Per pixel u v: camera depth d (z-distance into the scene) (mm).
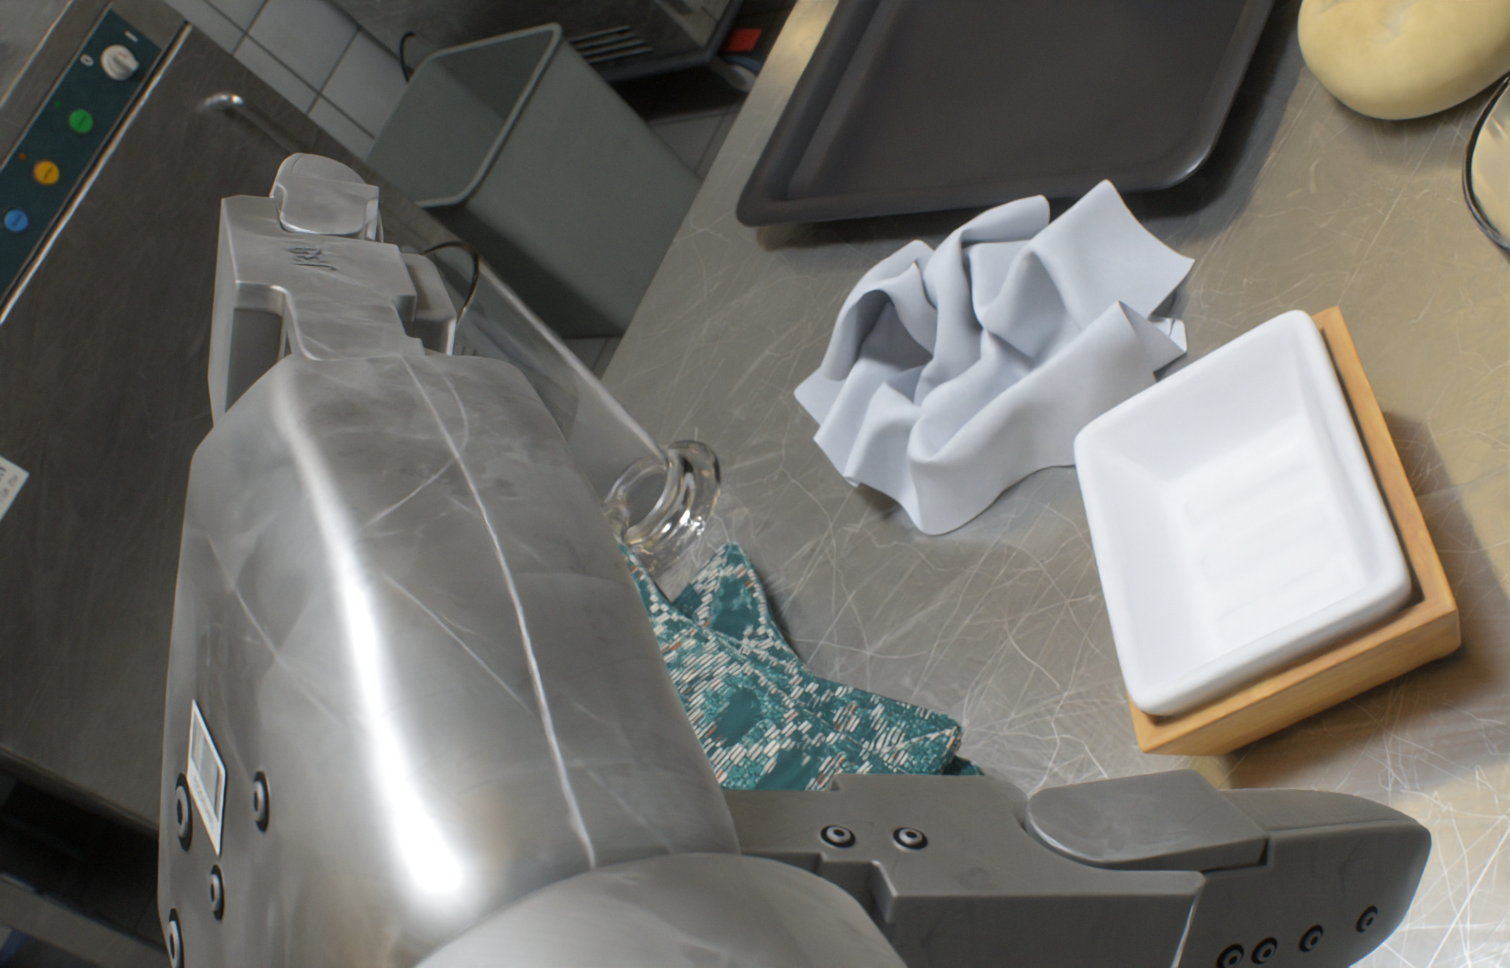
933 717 606
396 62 3219
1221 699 541
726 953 144
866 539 735
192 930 205
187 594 205
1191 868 206
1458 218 629
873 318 775
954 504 698
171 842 215
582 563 184
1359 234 654
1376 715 549
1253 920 212
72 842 2892
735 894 152
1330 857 216
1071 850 200
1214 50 754
